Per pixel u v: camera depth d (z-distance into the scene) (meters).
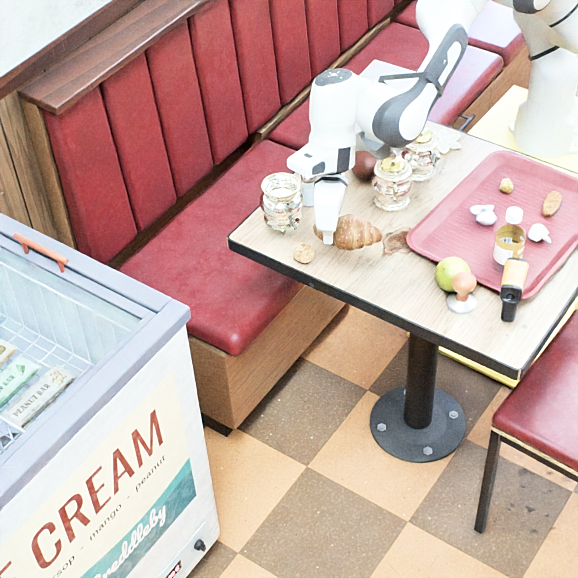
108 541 2.045
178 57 2.541
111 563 2.093
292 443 2.770
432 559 2.514
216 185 2.810
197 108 2.677
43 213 2.512
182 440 2.140
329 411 2.838
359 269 2.152
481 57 3.174
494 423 2.238
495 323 2.031
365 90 1.928
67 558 1.937
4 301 2.302
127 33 2.408
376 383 2.899
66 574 1.957
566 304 2.057
